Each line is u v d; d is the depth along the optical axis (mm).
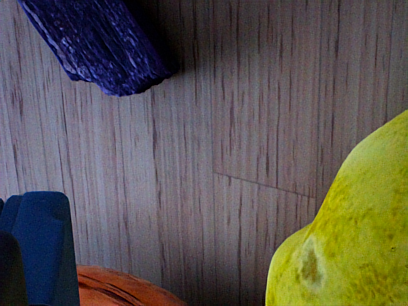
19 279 118
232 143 319
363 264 213
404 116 223
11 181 396
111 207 367
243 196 326
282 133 306
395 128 220
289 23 287
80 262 392
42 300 153
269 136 309
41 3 316
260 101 305
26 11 320
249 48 299
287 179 312
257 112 308
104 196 367
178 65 310
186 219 347
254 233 331
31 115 371
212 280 352
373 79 278
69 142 365
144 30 303
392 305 210
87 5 306
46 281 157
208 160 328
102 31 307
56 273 160
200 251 350
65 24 314
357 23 274
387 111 280
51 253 164
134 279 329
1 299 109
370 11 270
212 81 313
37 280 157
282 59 294
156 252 363
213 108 317
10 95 373
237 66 304
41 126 370
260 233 329
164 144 337
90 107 350
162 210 352
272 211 322
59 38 318
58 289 160
